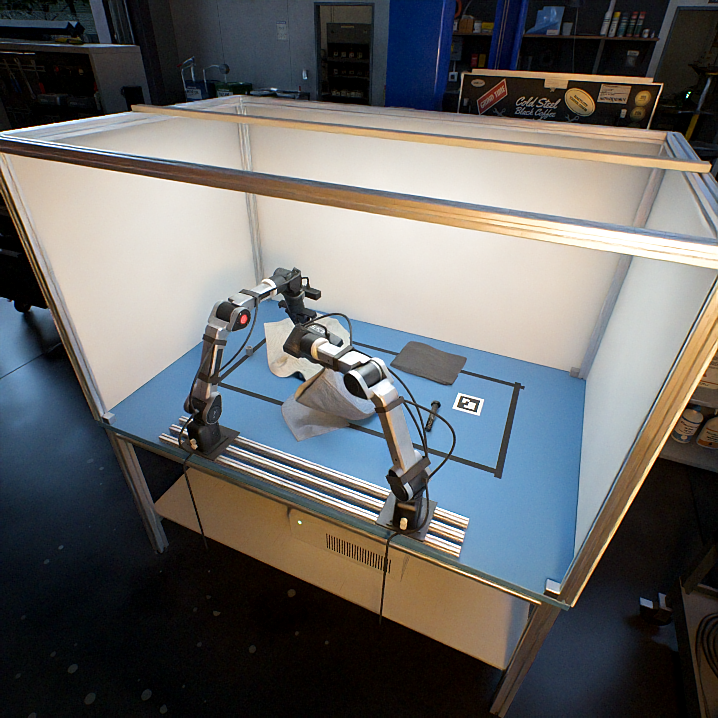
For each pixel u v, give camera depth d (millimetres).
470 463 1402
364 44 10380
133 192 1429
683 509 2194
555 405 1632
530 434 1510
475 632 1499
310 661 1630
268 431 1493
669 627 1753
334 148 1705
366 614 1766
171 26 7526
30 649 1640
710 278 734
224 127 1719
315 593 1826
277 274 1455
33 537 1995
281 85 7412
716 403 2115
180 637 1684
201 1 7192
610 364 1361
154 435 1466
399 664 1629
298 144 1753
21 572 1867
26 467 2305
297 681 1579
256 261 2101
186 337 1816
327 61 10532
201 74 7814
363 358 1112
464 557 1151
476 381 1733
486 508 1271
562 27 5730
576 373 1757
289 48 7073
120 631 1695
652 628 1749
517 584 1098
